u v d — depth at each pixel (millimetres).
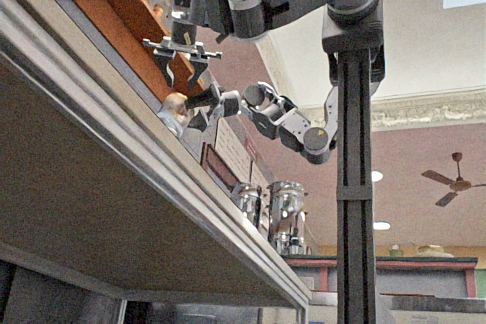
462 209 6670
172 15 936
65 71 471
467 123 4603
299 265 2647
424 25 4015
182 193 701
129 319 2127
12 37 397
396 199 6587
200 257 1232
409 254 8490
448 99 4821
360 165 812
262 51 4162
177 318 2059
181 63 3211
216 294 1729
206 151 4002
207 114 1113
